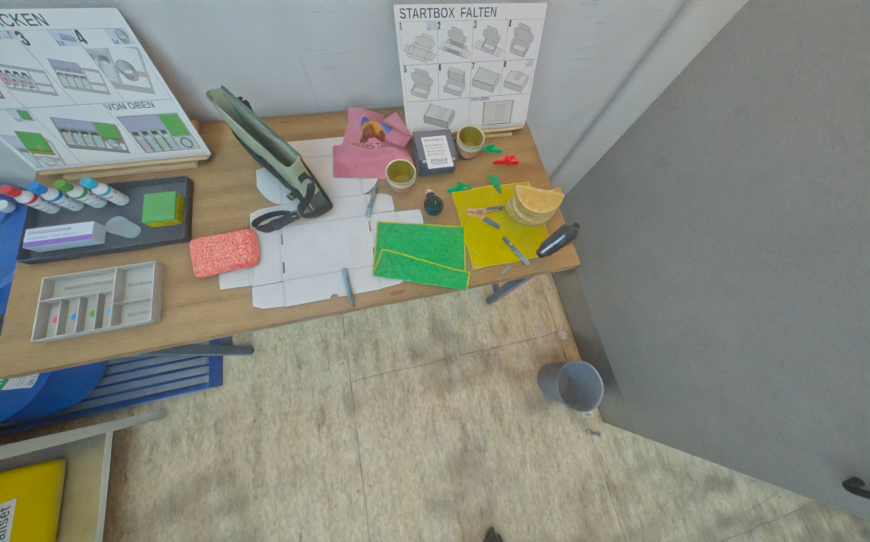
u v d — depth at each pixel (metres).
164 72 0.686
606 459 1.444
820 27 0.551
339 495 1.271
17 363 0.589
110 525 1.153
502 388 1.492
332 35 0.690
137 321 0.616
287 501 1.243
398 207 0.803
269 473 1.266
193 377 1.336
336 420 1.360
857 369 0.586
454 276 0.748
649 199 0.981
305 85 0.793
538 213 0.734
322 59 0.737
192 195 0.741
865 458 0.599
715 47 0.720
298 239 0.738
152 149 0.723
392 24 0.696
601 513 1.367
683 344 0.957
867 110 0.517
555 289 1.702
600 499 1.385
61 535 0.966
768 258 0.694
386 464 1.328
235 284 0.685
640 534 1.359
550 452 1.424
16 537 0.868
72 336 0.608
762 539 1.413
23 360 0.592
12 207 0.822
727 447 0.877
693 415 0.970
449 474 1.345
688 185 0.846
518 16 0.713
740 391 0.811
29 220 0.662
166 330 0.640
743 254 0.743
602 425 1.493
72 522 0.979
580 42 0.853
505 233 0.815
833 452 0.645
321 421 1.351
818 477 0.679
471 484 1.342
